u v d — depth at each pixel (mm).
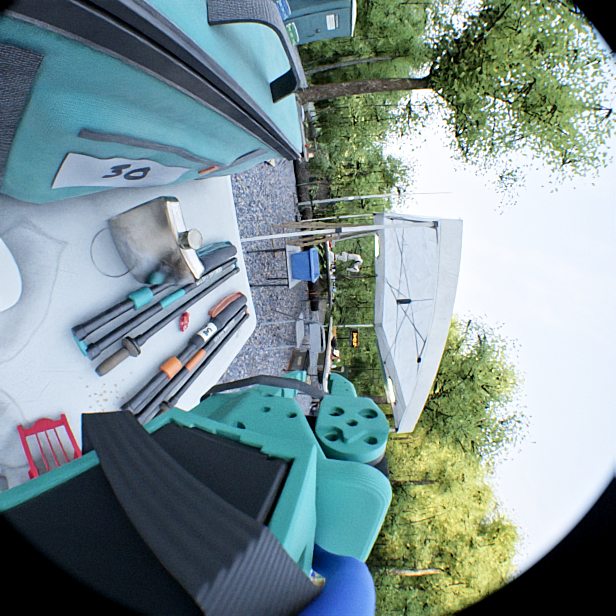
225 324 402
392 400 2667
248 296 551
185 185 321
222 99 100
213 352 348
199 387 314
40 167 64
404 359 3166
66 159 75
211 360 334
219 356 390
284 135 202
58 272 125
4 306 70
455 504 4945
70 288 137
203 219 375
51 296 116
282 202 3536
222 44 68
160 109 91
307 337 5096
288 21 2510
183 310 284
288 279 1936
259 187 2507
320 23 2586
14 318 78
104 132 76
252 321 561
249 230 2175
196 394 302
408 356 3084
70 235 138
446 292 1434
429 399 7190
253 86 112
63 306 127
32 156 55
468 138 4675
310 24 2621
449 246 1327
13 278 74
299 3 2139
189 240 163
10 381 61
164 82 67
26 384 74
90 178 109
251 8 53
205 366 315
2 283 67
